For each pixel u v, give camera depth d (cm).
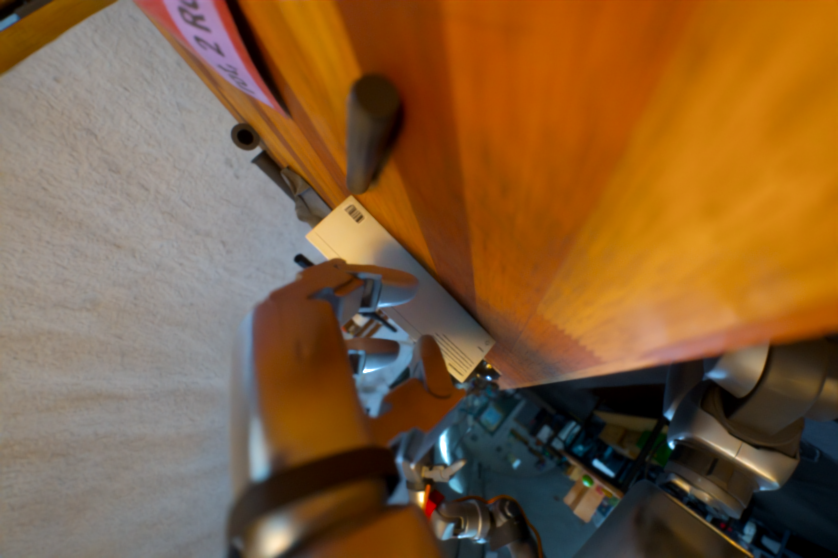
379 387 236.4
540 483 783.1
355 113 6.7
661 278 5.4
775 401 19.6
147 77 44.5
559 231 6.9
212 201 66.3
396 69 6.3
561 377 18.5
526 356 21.4
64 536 46.5
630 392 213.4
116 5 36.1
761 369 20.2
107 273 50.8
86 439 51.6
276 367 6.6
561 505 602.3
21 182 35.3
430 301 23.5
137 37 40.5
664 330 6.6
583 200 5.5
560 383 376.9
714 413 25.8
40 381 43.0
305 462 5.3
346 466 5.6
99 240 47.8
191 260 67.7
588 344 10.9
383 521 5.0
